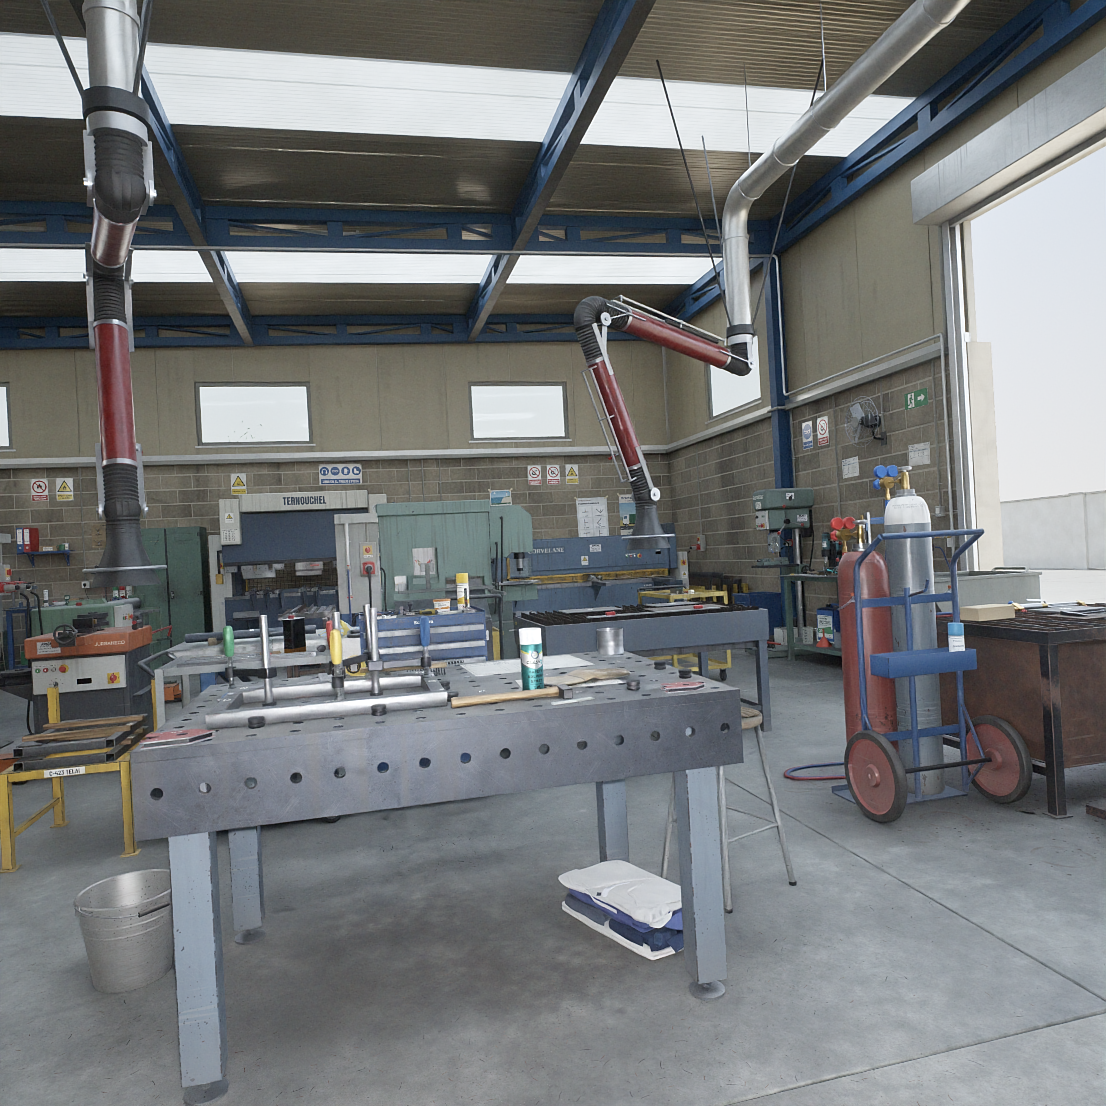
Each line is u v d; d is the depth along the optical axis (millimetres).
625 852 2934
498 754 1961
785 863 2840
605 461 12438
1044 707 3381
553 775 1994
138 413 10845
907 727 3729
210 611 10966
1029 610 4114
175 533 10419
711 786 2158
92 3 2780
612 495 12458
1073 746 3382
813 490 8582
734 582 10492
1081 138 5216
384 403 11651
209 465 11027
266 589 10339
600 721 2026
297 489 11309
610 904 2518
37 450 10539
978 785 3657
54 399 10597
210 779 1799
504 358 12100
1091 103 4927
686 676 2333
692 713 2088
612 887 2622
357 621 6057
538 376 12226
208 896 1845
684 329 5943
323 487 11395
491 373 12047
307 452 11332
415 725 1913
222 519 9918
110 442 3973
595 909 2600
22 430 10499
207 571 10904
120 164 2806
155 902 2385
